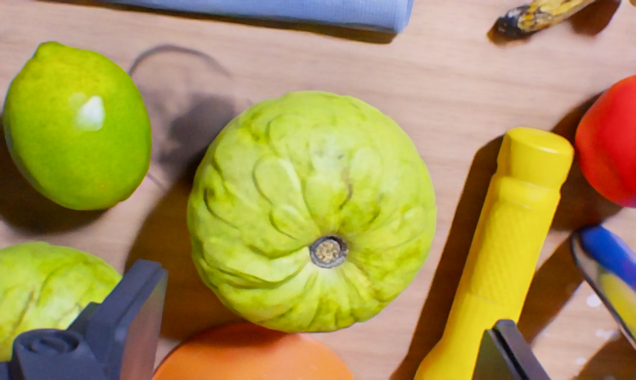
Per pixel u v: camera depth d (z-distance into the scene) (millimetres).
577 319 367
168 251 350
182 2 298
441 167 335
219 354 356
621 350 374
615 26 312
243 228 258
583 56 317
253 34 312
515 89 322
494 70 319
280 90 321
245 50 314
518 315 333
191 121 325
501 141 331
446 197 341
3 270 291
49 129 268
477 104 325
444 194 341
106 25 310
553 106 325
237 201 256
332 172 254
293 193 253
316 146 254
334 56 316
